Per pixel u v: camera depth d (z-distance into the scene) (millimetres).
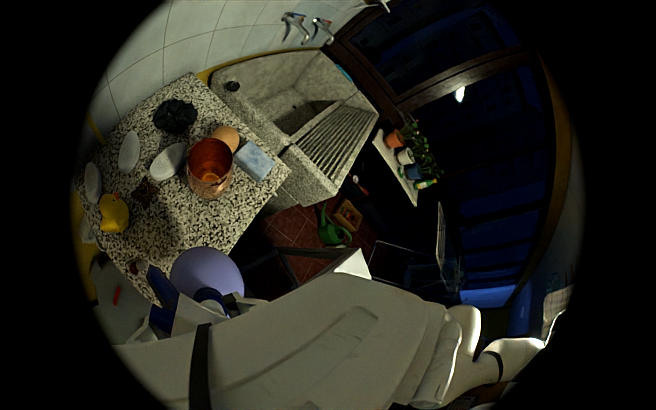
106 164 101
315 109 1095
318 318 59
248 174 337
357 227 1699
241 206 321
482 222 1153
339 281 90
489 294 1762
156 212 197
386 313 55
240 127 345
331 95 961
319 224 1535
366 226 1968
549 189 444
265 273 1119
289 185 615
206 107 288
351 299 70
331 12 397
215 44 231
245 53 376
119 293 151
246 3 152
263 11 221
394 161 1052
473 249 1527
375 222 2029
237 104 397
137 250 152
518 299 1398
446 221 1390
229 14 158
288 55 558
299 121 981
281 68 636
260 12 219
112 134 104
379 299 66
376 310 58
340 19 494
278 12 260
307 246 1405
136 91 118
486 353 114
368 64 764
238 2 133
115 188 125
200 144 200
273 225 1250
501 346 96
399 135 997
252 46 364
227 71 362
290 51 593
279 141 458
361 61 765
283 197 711
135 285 127
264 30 318
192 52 190
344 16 476
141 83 117
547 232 594
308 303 71
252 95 676
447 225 1420
